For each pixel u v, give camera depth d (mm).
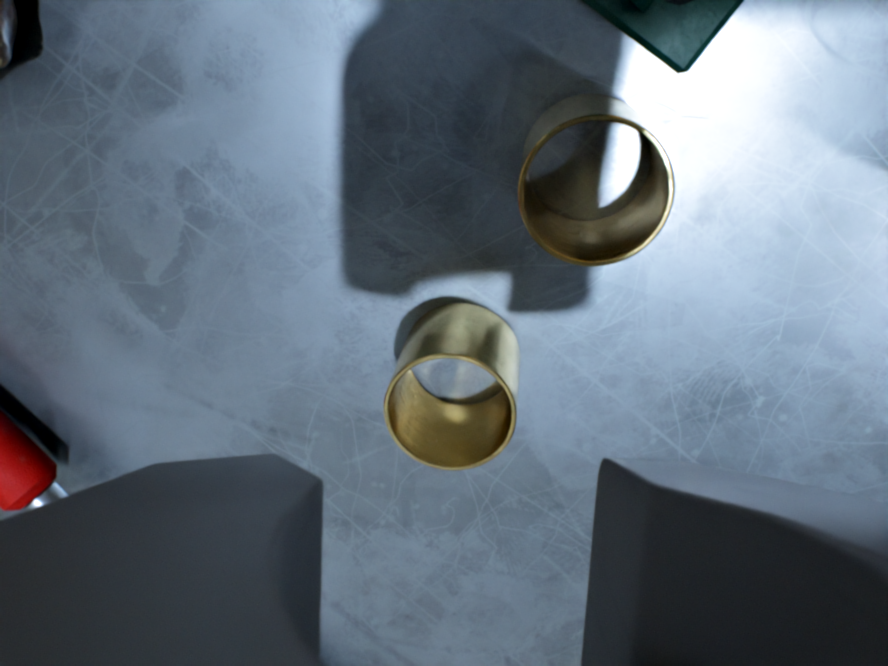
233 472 80
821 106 237
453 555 321
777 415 280
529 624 332
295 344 289
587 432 291
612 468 96
